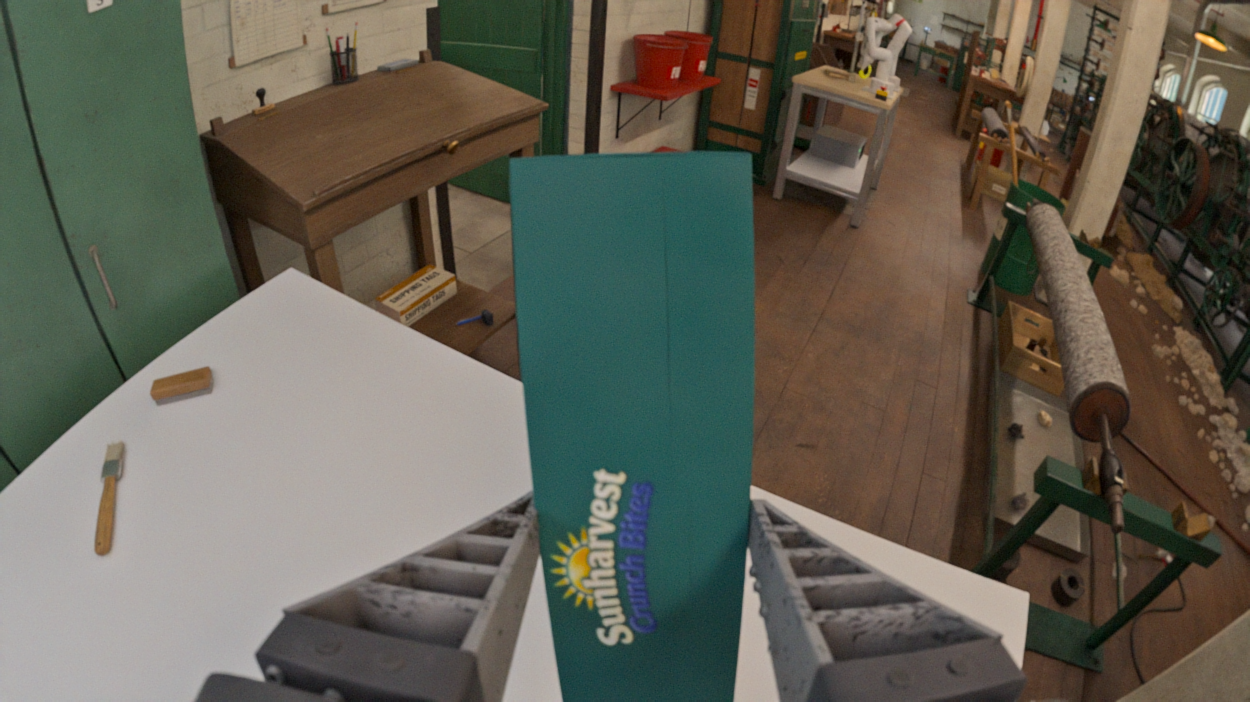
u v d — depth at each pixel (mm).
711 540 142
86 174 543
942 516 1638
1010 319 2360
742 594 147
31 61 371
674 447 136
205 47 937
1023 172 4750
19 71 367
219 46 971
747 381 134
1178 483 1671
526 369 129
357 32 1332
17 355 498
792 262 2862
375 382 732
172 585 440
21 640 302
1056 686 1097
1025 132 4098
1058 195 4942
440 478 620
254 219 1071
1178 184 3068
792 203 3484
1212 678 501
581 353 129
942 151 5260
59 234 529
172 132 670
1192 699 525
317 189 911
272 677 68
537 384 130
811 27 3376
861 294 2677
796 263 2857
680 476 137
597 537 139
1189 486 1674
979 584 531
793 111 3106
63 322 578
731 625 149
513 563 110
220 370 717
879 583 103
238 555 494
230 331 790
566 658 147
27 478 472
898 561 563
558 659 147
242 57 1037
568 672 148
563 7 2330
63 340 585
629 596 143
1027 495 1693
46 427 574
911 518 1634
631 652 147
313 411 677
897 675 72
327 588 489
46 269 522
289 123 1081
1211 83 6314
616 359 130
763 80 3298
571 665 148
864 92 2925
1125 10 1728
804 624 89
